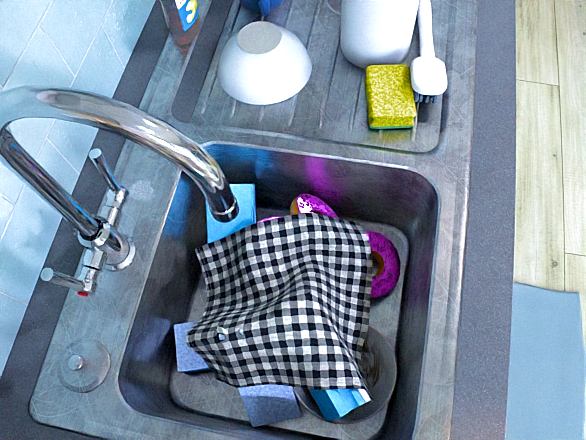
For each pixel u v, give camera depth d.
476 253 0.642
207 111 0.758
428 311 0.616
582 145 1.736
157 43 0.815
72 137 0.684
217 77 0.783
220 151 0.746
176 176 0.707
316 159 0.719
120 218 0.630
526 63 1.894
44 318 0.634
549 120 1.784
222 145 0.733
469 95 0.738
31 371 0.607
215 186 0.392
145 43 0.816
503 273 0.630
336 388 0.614
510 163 0.693
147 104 0.760
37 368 0.608
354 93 0.756
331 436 0.718
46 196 0.483
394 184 0.737
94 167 0.723
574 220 1.622
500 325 0.603
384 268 0.782
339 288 0.732
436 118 0.733
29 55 0.567
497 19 0.803
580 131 1.760
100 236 0.585
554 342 1.460
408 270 0.808
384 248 0.783
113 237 0.603
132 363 0.638
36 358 0.613
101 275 0.652
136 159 0.722
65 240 0.678
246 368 0.656
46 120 0.620
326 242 0.738
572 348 1.446
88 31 0.676
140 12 0.810
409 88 0.716
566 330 1.469
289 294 0.672
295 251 0.742
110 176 0.602
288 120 0.742
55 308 0.639
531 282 1.546
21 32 0.546
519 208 1.649
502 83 0.749
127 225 0.679
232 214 0.441
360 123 0.735
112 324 0.624
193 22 0.783
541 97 1.827
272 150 0.720
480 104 0.735
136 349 0.645
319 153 0.711
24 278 0.626
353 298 0.735
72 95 0.324
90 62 0.695
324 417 0.664
